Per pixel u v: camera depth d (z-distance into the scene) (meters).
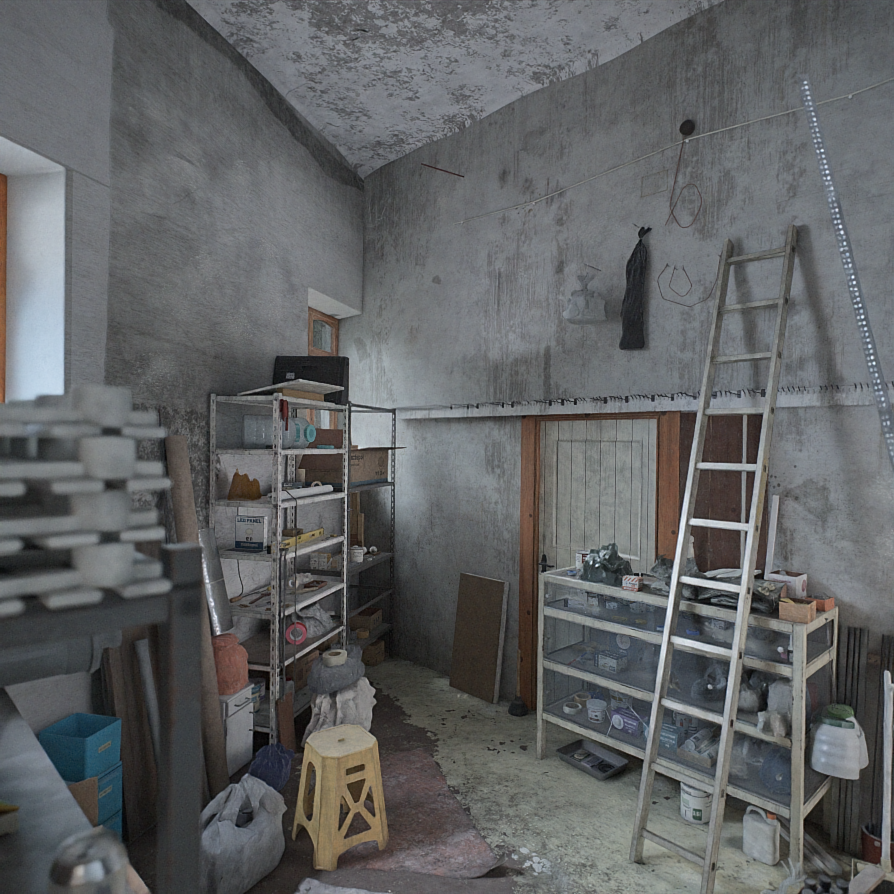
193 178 3.558
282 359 4.349
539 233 4.323
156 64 3.271
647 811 2.817
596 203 3.995
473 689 4.574
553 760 3.653
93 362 2.908
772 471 3.230
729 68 3.397
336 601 5.380
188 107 3.509
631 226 3.816
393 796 3.254
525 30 3.769
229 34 3.824
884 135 2.888
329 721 3.648
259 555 3.642
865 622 2.933
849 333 2.985
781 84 3.207
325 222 5.088
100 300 2.941
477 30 3.775
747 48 3.329
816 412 3.085
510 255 4.510
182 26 3.454
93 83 2.885
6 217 2.846
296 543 3.760
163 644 0.583
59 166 2.743
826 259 3.057
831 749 2.609
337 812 2.723
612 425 3.931
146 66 3.204
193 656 0.585
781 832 2.976
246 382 4.076
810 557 3.101
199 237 3.614
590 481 4.049
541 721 3.652
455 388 4.911
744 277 3.335
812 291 3.100
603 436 3.978
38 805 0.891
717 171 3.441
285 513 4.561
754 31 3.304
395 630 5.431
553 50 3.957
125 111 3.076
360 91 4.448
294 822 2.903
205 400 3.686
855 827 2.834
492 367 4.631
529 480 4.358
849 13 2.991
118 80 3.032
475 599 4.672
